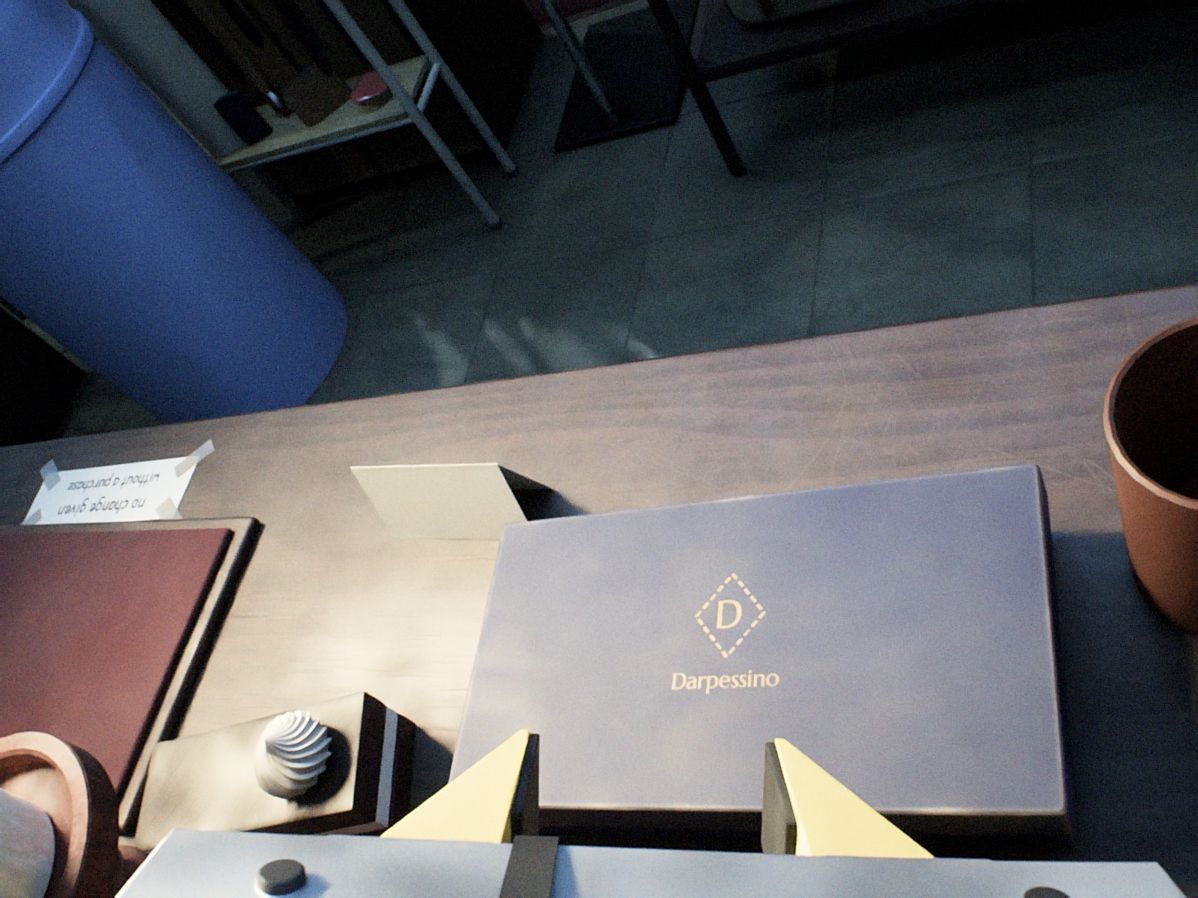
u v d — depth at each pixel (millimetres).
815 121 2026
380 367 2204
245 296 2085
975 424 466
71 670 623
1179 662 378
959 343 492
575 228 2170
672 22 1792
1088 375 455
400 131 2383
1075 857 360
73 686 614
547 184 2292
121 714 584
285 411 689
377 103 2129
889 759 360
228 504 663
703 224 2008
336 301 2330
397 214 2486
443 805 187
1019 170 1745
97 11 2027
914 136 1891
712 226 1994
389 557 578
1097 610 401
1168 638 384
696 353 561
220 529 633
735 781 379
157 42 2106
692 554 438
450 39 2273
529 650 448
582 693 426
